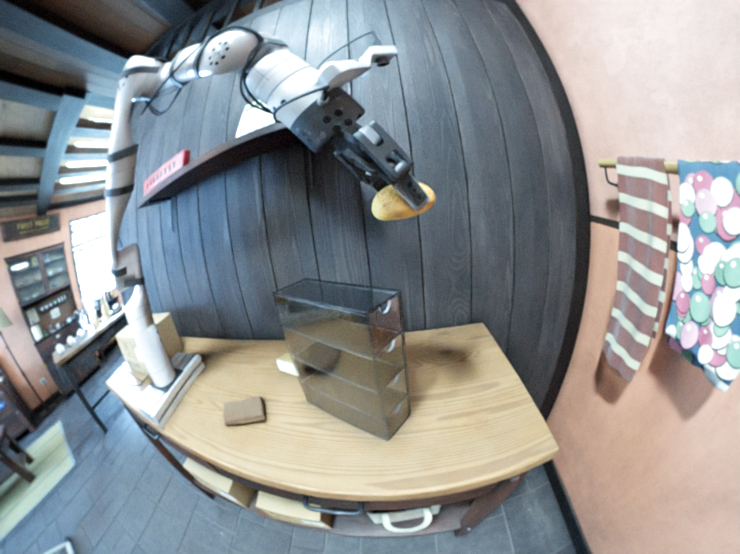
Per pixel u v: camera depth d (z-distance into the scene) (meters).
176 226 0.571
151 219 0.552
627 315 0.348
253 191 0.560
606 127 0.340
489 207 0.581
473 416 0.359
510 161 0.543
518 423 0.315
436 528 0.467
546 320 0.677
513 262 0.624
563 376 0.757
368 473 0.273
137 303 0.293
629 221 0.321
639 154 0.248
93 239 1.222
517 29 0.358
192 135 0.481
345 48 0.435
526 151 0.531
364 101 0.500
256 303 0.650
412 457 0.298
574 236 0.598
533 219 0.587
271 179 0.552
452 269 0.627
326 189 0.567
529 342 0.698
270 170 0.545
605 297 0.541
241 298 0.645
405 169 0.220
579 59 0.262
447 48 0.434
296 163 0.544
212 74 0.138
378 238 0.603
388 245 0.609
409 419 0.378
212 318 0.666
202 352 0.591
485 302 0.655
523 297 0.652
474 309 0.660
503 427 0.318
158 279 0.623
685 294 0.139
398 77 0.476
